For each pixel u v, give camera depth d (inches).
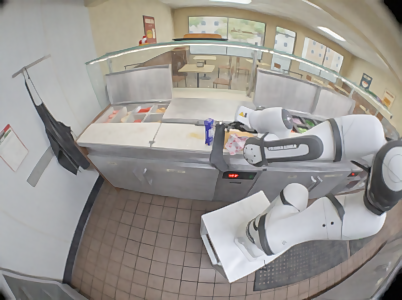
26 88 17.04
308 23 81.09
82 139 34.93
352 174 30.41
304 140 9.68
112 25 47.00
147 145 31.84
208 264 38.52
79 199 45.88
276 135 15.74
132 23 62.96
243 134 33.28
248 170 34.34
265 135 14.78
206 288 31.40
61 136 34.65
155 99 49.37
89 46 39.24
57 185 34.56
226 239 22.01
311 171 31.80
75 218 41.26
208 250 38.60
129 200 57.75
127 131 36.08
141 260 38.97
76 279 25.36
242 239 20.14
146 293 28.89
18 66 11.38
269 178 36.06
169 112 39.14
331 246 31.03
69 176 41.40
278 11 83.73
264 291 26.93
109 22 43.75
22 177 19.11
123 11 49.06
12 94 12.75
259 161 14.67
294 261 33.00
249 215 25.05
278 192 42.50
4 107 10.83
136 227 49.02
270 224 11.17
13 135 15.73
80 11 23.59
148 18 78.27
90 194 53.22
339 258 24.11
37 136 25.78
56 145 32.90
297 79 36.41
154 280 33.41
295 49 140.61
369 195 3.54
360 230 3.43
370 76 68.08
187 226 49.90
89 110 51.24
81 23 28.20
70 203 40.13
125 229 47.79
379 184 2.65
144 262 38.49
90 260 34.63
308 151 9.52
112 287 28.07
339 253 26.02
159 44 28.84
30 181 21.93
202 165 35.75
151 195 59.95
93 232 44.55
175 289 31.19
